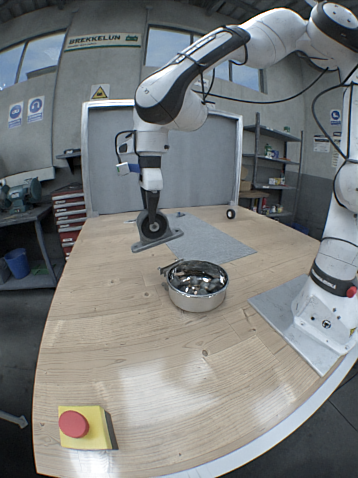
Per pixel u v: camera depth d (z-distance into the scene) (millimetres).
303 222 2838
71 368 227
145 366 265
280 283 504
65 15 579
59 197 1160
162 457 108
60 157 1254
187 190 1335
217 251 697
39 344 869
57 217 1231
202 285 458
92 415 129
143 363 271
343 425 311
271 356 277
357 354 217
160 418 173
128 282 504
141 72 1361
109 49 1099
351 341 239
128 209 1239
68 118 1305
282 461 268
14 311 1064
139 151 363
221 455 111
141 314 391
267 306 404
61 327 313
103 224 977
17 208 1114
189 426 162
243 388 222
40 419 107
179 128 329
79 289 449
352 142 183
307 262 617
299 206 2879
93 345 290
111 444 103
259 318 379
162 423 165
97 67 1165
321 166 2269
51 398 155
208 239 804
